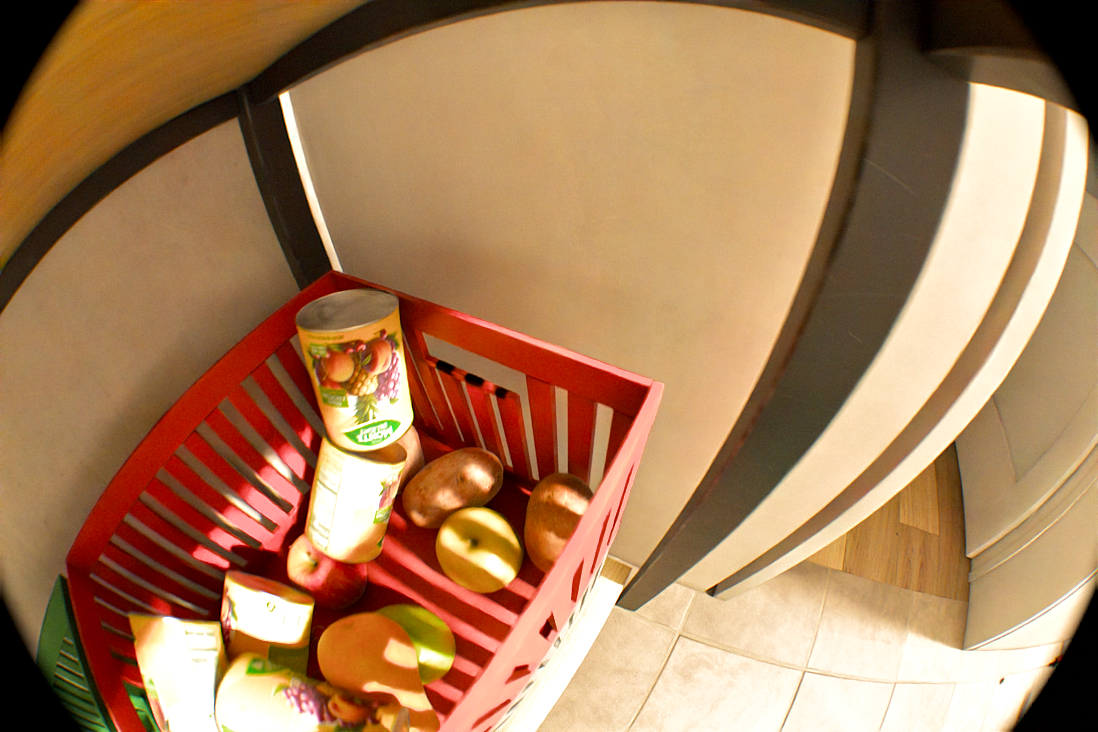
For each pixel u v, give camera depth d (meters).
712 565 0.496
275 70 0.176
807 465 0.275
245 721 0.074
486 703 0.101
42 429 0.104
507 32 0.172
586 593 0.363
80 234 0.128
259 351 0.251
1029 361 0.370
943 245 0.116
